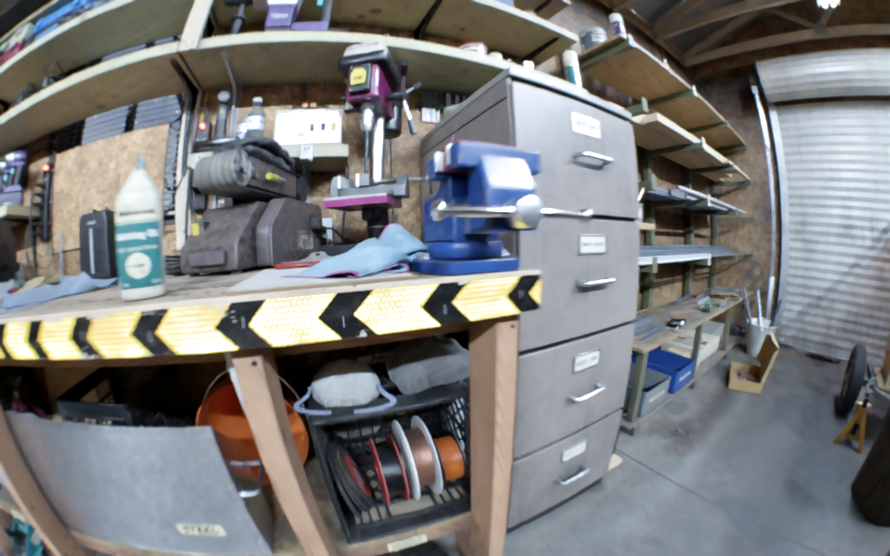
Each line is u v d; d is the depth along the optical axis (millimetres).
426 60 871
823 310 1365
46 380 435
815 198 1357
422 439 632
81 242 501
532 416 705
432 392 548
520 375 670
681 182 2025
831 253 1271
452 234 398
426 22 965
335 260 417
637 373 1192
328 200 726
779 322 1769
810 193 1392
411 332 479
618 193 752
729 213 1696
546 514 835
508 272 400
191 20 461
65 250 527
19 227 346
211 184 472
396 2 836
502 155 339
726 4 1257
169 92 648
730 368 1553
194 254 471
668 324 1378
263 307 279
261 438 312
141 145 658
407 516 566
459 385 574
